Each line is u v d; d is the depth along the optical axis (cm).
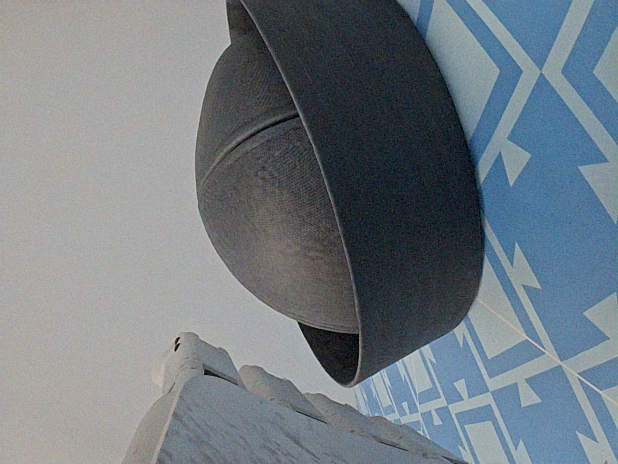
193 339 10.1
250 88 19.6
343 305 17.5
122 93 47.1
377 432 8.1
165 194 46.7
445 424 21.2
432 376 22.7
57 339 43.1
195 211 47.0
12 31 46.0
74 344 43.4
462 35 16.1
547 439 11.7
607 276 9.7
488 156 15.5
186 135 47.6
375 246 14.8
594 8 9.7
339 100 16.5
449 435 20.7
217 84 21.6
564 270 11.5
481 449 16.8
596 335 9.9
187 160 47.4
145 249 45.8
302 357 46.7
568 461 10.3
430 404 23.4
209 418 5.1
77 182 45.5
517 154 13.7
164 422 5.4
